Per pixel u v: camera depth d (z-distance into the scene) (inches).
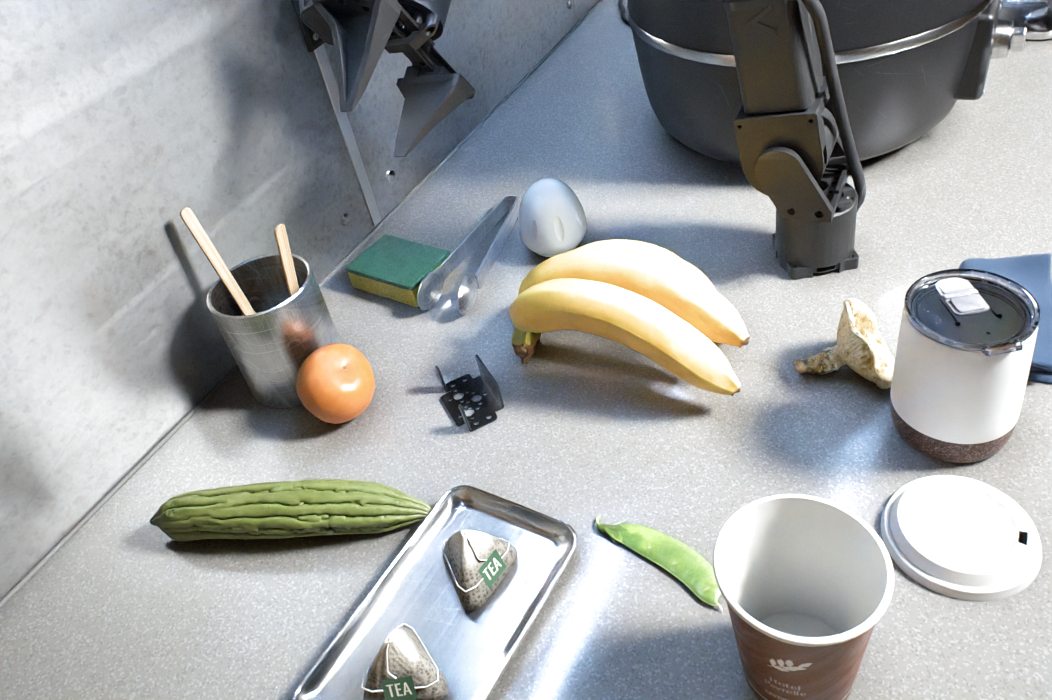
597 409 24.84
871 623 14.92
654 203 32.60
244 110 27.73
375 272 30.55
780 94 24.49
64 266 23.17
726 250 29.60
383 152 34.28
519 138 38.48
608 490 22.55
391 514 22.19
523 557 21.23
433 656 19.63
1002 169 30.51
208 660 20.73
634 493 22.34
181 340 27.00
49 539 24.12
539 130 38.74
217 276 27.85
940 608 18.67
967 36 29.08
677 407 24.39
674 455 23.08
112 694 20.48
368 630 20.42
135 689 20.47
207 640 21.16
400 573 21.37
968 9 28.26
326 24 27.97
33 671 21.35
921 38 27.70
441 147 37.80
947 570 18.79
